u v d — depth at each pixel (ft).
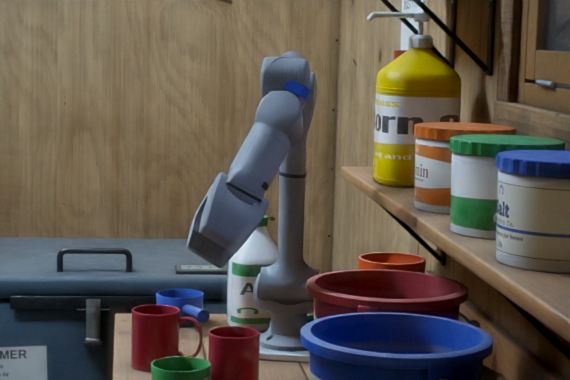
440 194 6.509
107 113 12.618
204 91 12.708
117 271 10.717
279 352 7.509
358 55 11.747
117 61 12.569
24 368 10.510
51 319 10.490
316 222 13.007
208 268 10.777
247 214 6.177
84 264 10.980
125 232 12.782
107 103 12.607
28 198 12.627
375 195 7.431
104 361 10.585
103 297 10.493
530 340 6.705
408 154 7.489
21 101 12.505
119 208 12.746
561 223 4.974
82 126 12.604
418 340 5.727
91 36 12.510
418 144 6.621
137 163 12.714
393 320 5.746
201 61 12.668
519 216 5.054
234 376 6.684
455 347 5.618
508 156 5.115
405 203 6.877
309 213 12.987
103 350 10.573
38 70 12.489
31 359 10.508
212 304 10.642
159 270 10.814
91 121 12.609
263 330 8.193
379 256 8.175
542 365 6.383
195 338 7.970
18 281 10.408
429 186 6.549
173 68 12.643
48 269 10.715
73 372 10.565
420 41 7.580
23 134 12.546
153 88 12.643
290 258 7.553
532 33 6.737
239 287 8.143
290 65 6.572
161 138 12.712
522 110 6.681
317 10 12.747
